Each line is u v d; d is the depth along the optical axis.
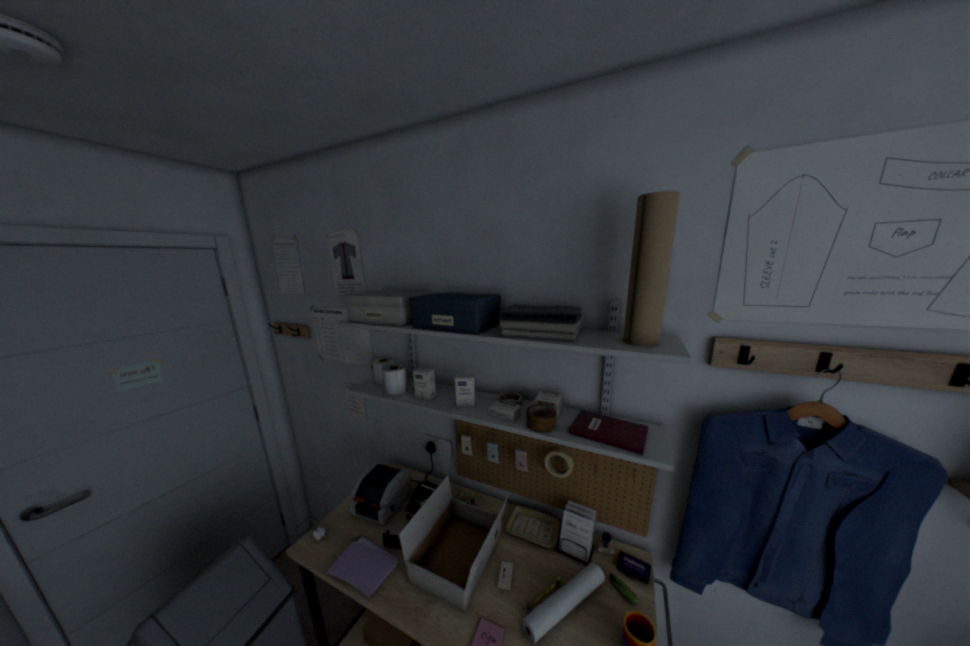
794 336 0.775
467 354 1.239
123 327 1.302
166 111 0.954
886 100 0.620
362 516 1.244
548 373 1.101
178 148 1.254
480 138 1.000
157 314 1.392
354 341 1.520
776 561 0.864
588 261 0.947
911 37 0.589
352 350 1.543
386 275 1.324
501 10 0.595
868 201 0.664
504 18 0.615
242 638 1.040
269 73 0.776
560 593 0.902
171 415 1.469
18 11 0.574
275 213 1.548
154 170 1.339
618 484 1.068
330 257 1.448
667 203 0.693
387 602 0.940
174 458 1.495
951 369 0.660
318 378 1.740
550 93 0.880
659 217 0.703
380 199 1.238
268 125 1.064
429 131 1.072
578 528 1.066
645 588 0.964
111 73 0.763
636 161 0.830
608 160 0.858
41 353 1.125
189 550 1.584
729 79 0.712
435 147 1.077
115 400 1.301
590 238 0.929
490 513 1.162
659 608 1.140
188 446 1.540
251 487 1.829
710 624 1.067
